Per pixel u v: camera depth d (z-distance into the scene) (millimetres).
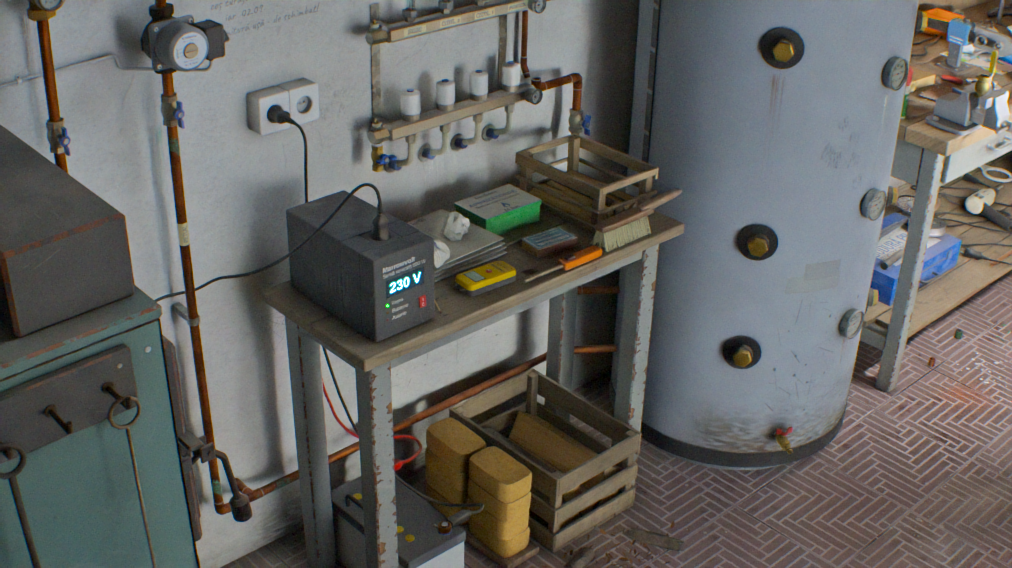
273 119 2486
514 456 3062
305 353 2659
